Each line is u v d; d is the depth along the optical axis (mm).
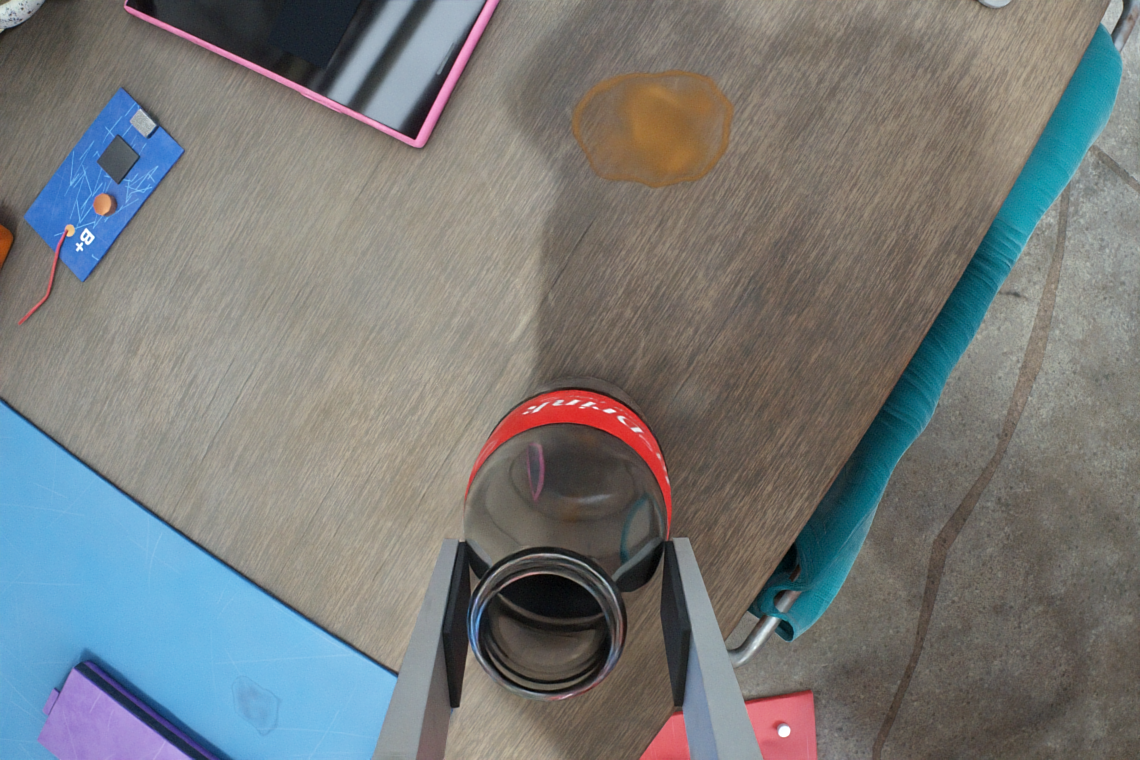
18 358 333
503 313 327
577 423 192
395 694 141
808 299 325
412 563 335
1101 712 1134
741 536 332
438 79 312
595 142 322
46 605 337
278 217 326
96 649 338
